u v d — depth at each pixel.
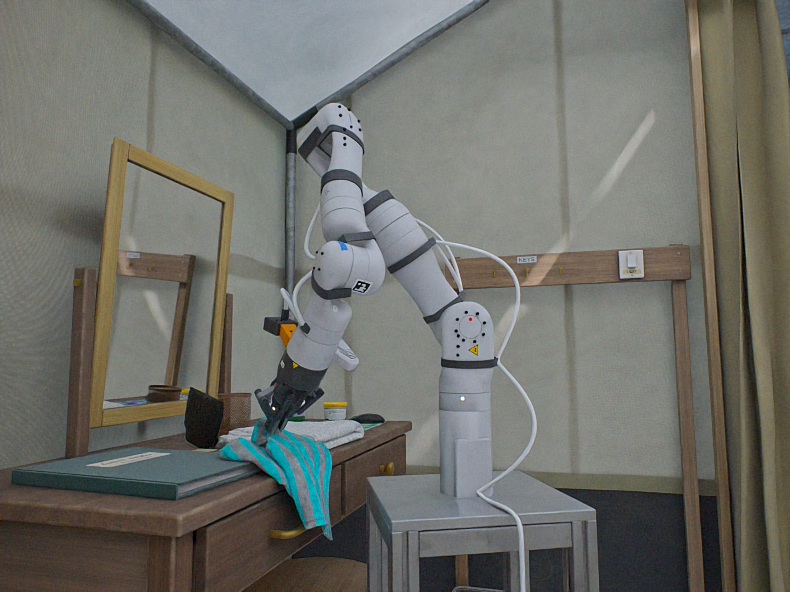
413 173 1.995
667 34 1.800
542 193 1.869
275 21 1.679
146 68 1.436
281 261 2.086
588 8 1.878
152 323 1.268
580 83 1.860
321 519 0.884
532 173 1.882
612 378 1.759
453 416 0.973
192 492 0.773
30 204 1.099
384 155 2.041
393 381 1.953
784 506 1.423
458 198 1.944
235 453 0.904
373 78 2.045
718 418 1.508
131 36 1.386
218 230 1.492
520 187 1.887
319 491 0.971
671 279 1.653
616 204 1.795
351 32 1.867
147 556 0.696
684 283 1.659
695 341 1.689
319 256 0.818
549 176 1.868
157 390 1.291
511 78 1.936
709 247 1.554
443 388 0.993
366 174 2.059
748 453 1.410
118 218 1.153
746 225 1.477
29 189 1.098
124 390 1.195
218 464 0.883
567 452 1.760
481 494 0.926
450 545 0.831
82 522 0.711
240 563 0.791
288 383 0.902
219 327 1.495
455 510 0.873
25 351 1.085
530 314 1.836
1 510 0.750
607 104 1.827
